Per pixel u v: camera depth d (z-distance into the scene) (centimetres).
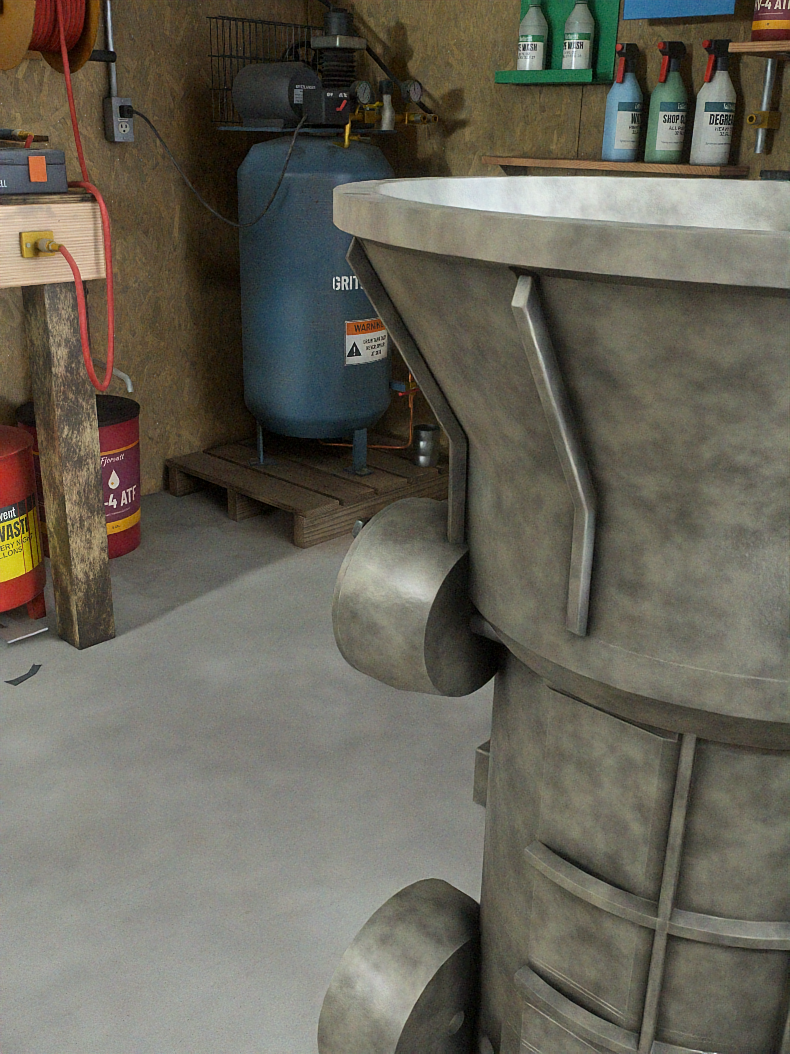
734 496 36.9
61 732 189.7
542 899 52.5
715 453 35.6
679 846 45.4
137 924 144.7
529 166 282.2
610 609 41.9
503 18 276.3
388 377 296.8
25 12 219.9
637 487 38.7
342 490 285.6
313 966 138.2
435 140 301.8
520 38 264.9
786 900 46.2
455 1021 62.9
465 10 283.8
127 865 156.1
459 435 48.6
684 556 39.4
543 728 49.6
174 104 283.4
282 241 269.5
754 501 36.7
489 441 44.4
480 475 47.3
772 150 236.9
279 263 271.8
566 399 37.1
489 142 289.1
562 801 49.8
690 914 47.0
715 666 40.5
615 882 48.8
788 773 43.8
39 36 227.8
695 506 38.0
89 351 183.9
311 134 320.6
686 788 44.3
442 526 51.5
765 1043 49.2
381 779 178.1
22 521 218.3
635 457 37.5
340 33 275.7
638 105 248.4
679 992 48.8
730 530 38.3
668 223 63.9
